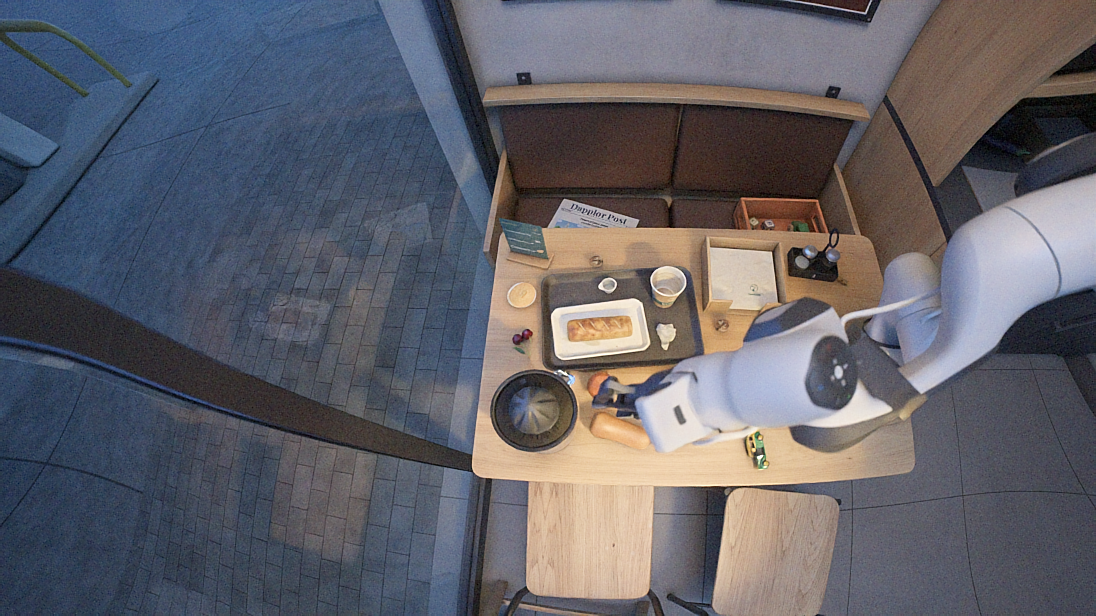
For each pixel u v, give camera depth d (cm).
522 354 103.3
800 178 137.0
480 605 143.5
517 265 113.3
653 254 110.5
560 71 117.4
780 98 111.4
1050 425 138.3
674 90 115.4
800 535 103.5
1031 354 152.0
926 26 79.2
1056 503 126.5
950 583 121.3
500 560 150.0
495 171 155.4
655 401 42.5
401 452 87.2
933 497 136.6
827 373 32.6
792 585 98.1
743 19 93.2
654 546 146.7
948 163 80.7
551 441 76.8
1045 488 129.0
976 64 67.3
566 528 112.0
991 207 83.6
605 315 104.5
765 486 150.4
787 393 33.6
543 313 104.9
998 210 29.9
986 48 65.0
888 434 85.5
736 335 99.6
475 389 178.0
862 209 127.2
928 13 77.3
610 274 108.1
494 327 106.8
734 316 101.5
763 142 126.6
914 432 149.0
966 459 139.8
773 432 89.7
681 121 126.1
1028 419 140.8
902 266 62.2
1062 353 141.0
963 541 126.7
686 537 146.7
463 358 184.1
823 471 84.7
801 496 107.8
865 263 103.3
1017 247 27.3
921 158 91.7
